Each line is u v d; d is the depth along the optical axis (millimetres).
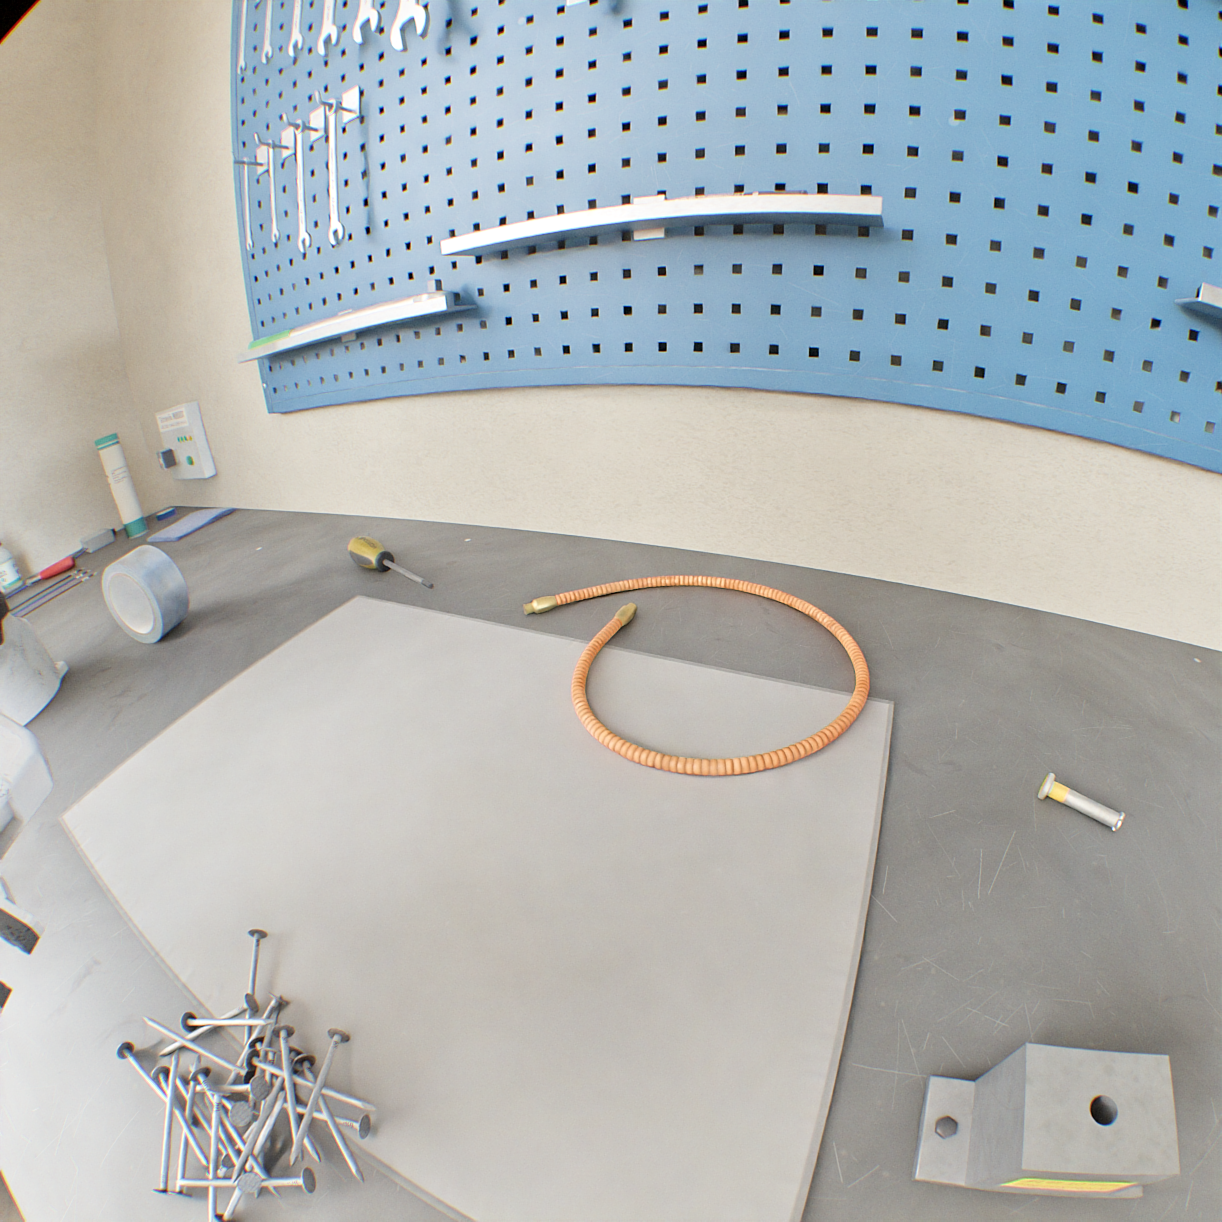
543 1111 168
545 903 251
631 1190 145
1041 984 213
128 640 452
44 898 184
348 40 341
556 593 535
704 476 578
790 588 551
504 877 262
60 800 250
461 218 462
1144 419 384
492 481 666
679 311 469
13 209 373
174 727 333
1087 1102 125
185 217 546
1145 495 434
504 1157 150
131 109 419
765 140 358
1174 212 281
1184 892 244
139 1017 155
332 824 278
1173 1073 163
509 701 385
